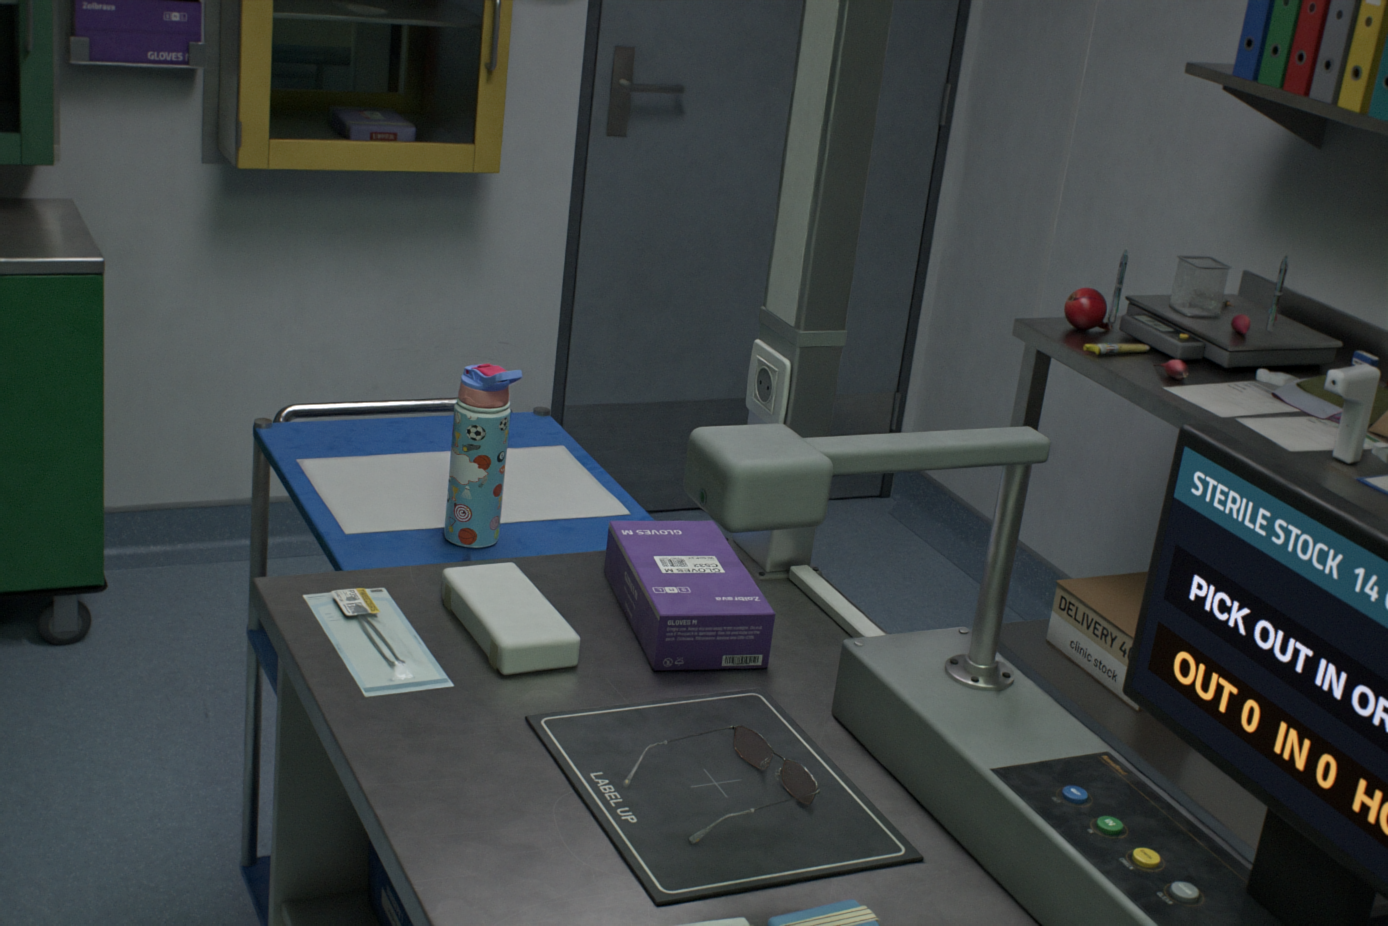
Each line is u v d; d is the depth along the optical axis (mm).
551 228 4257
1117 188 4097
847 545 4631
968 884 1616
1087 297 3464
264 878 2791
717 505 1568
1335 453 2956
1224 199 3791
